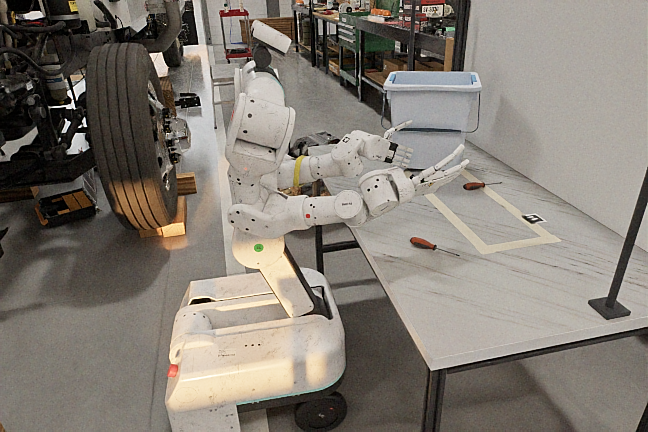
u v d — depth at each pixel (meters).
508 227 1.370
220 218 3.073
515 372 1.816
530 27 1.565
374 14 5.091
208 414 1.436
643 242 1.235
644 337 1.961
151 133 2.270
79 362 1.946
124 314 2.218
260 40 1.164
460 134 1.650
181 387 1.369
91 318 2.200
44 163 2.619
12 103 1.954
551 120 1.524
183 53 9.802
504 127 1.789
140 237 2.869
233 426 1.479
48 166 2.575
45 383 1.850
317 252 2.291
